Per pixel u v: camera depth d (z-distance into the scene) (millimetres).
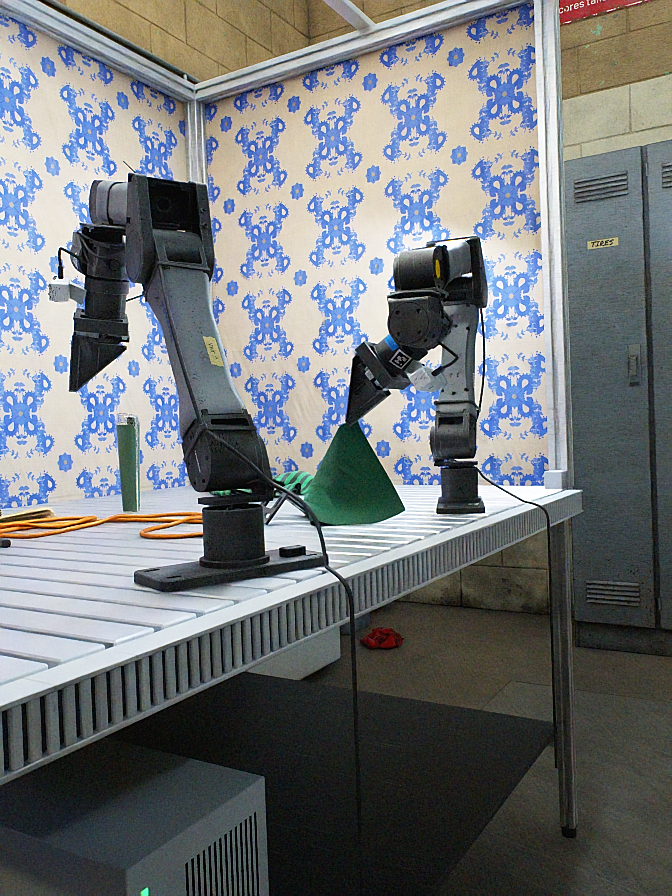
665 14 3115
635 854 1542
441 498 1294
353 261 1870
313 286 1930
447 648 2991
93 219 1079
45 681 466
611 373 2832
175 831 892
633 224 2776
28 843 894
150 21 2968
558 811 1722
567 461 1588
